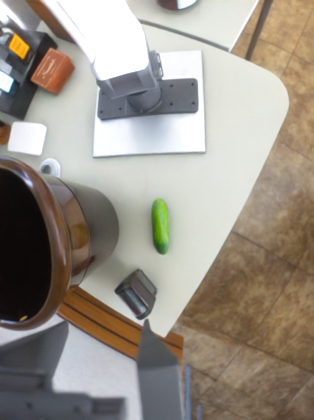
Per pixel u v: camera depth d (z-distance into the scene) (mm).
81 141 364
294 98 991
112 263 365
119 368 649
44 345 109
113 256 364
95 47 140
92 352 664
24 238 287
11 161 159
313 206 1007
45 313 159
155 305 358
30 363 94
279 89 311
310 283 1024
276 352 1065
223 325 1103
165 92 319
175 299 353
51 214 154
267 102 316
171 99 318
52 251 154
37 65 342
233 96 323
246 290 1077
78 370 565
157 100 309
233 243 1077
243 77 319
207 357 1124
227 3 313
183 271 349
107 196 361
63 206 182
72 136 366
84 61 357
